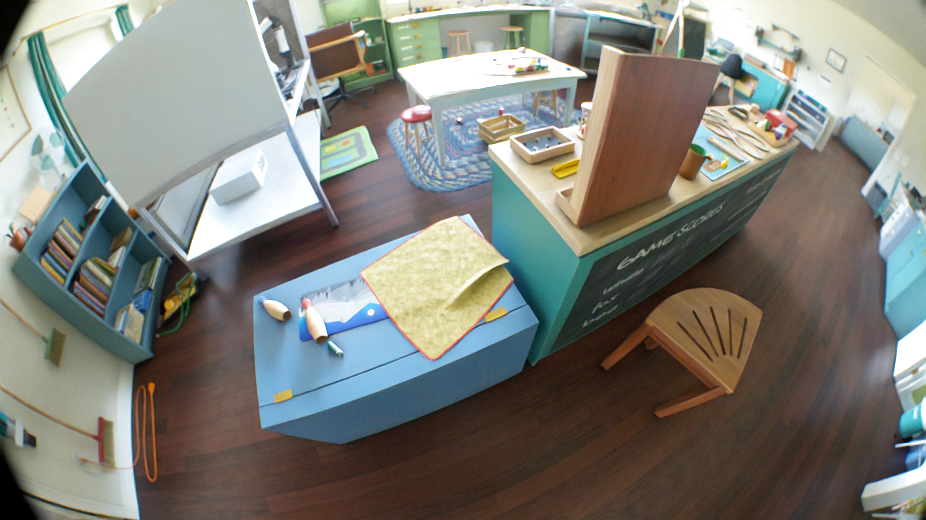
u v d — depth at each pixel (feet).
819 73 6.862
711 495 2.330
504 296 2.612
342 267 2.860
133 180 2.566
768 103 10.192
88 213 2.559
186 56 2.061
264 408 1.932
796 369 3.134
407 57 9.899
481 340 2.361
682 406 2.661
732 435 2.790
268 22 4.205
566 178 2.186
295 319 2.486
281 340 2.345
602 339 3.960
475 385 3.212
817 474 1.842
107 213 3.194
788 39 7.570
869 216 5.711
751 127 3.089
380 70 10.971
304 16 8.064
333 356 2.271
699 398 2.373
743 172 2.385
